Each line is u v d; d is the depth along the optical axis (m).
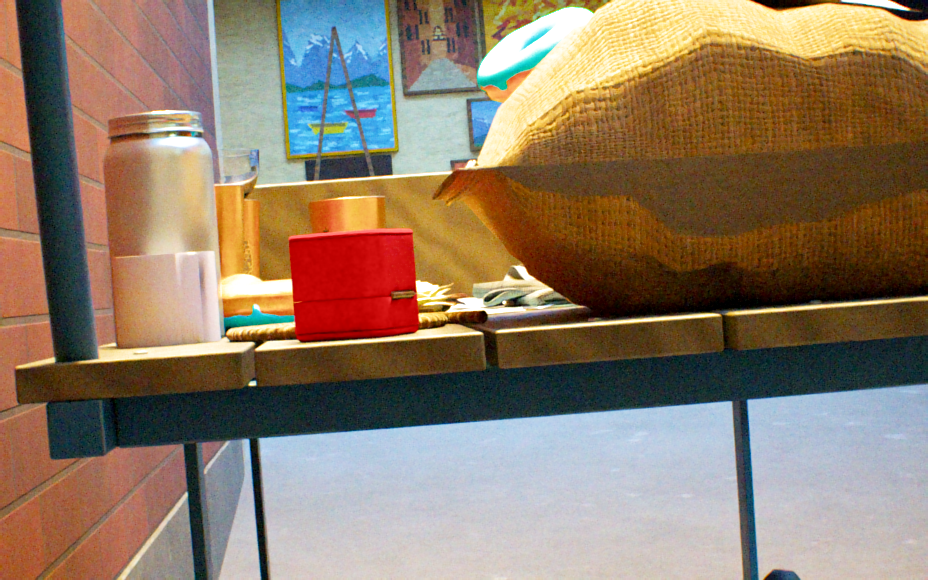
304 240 1.017
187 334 1.165
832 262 1.058
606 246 1.036
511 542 3.538
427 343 0.973
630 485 3.991
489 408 1.020
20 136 1.668
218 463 3.613
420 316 1.105
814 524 3.497
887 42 1.047
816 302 1.043
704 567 3.231
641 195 1.034
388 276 1.014
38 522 1.612
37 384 0.960
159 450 2.647
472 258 1.958
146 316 1.161
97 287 2.123
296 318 1.023
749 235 1.045
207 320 1.175
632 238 1.036
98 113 2.237
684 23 1.066
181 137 1.236
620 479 4.063
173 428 1.010
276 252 1.945
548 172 1.022
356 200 1.841
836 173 1.044
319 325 1.015
